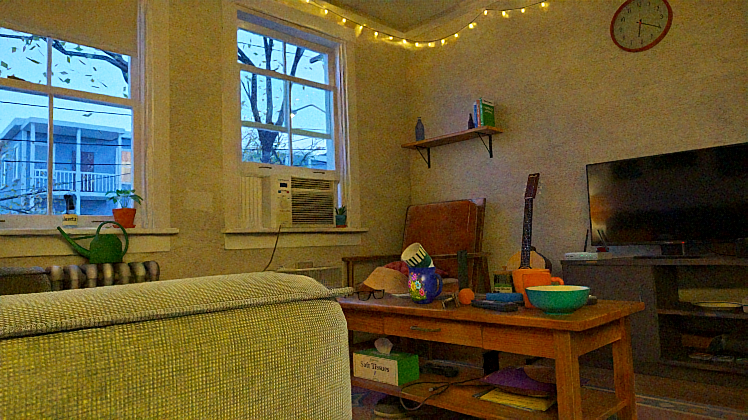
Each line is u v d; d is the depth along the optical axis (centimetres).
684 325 247.0
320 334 55.1
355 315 182.1
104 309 42.6
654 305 222.0
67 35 226.8
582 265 245.2
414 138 376.4
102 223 214.3
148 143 244.9
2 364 35.9
